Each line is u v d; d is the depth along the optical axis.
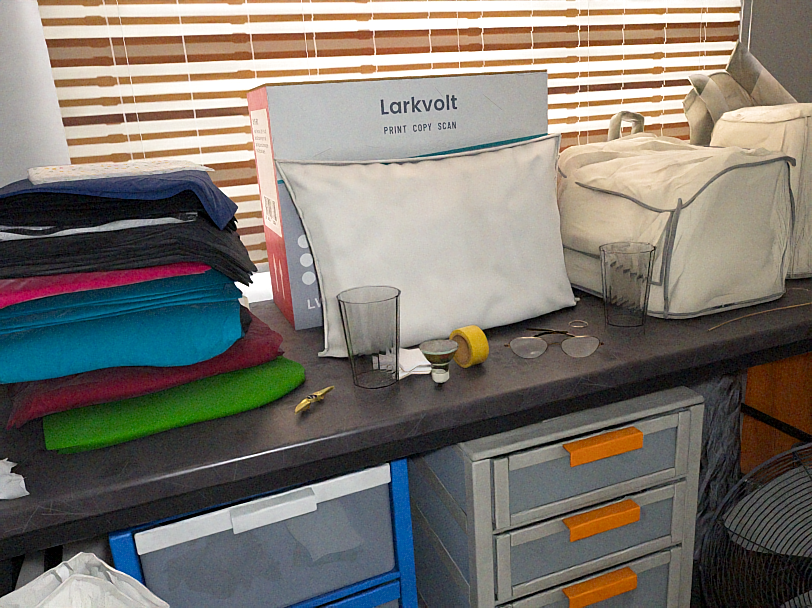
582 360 0.860
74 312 0.747
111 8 1.069
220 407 0.762
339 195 0.929
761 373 1.739
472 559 0.879
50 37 1.047
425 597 1.150
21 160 1.119
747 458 1.832
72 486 0.640
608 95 1.447
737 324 0.952
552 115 1.407
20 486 0.624
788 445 1.694
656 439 1.049
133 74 1.101
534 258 1.028
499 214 0.999
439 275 0.955
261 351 0.842
